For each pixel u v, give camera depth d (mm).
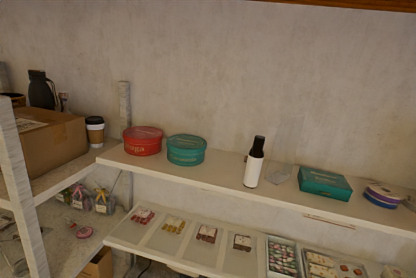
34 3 792
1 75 892
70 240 805
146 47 749
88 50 805
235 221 909
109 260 977
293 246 827
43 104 773
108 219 924
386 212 557
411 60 590
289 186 620
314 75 657
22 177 474
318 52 635
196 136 739
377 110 649
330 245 841
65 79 871
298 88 680
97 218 922
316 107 686
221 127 783
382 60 605
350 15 588
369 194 595
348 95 654
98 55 802
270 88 699
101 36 774
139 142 660
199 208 931
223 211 906
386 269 737
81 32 787
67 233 833
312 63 648
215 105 761
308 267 749
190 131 818
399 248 779
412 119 636
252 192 568
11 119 430
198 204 925
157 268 1084
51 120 632
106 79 827
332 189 576
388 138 667
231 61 700
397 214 554
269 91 703
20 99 853
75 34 795
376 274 768
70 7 765
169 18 700
